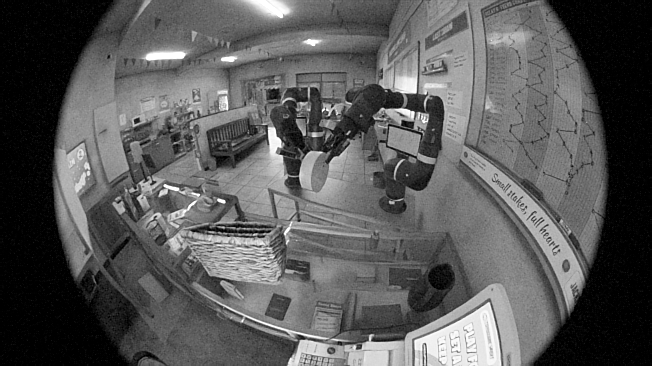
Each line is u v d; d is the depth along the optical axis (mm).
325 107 6025
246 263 478
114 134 881
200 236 409
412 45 1349
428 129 728
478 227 542
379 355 253
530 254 217
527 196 257
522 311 140
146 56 1502
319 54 5407
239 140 3757
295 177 1377
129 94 1925
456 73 698
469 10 371
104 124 664
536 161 247
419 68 1308
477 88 546
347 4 1804
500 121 419
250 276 507
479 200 567
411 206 1156
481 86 511
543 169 216
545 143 202
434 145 730
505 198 359
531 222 224
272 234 484
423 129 1239
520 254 263
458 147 767
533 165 261
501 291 126
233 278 516
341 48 4649
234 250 437
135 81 1979
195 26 1544
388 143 1053
